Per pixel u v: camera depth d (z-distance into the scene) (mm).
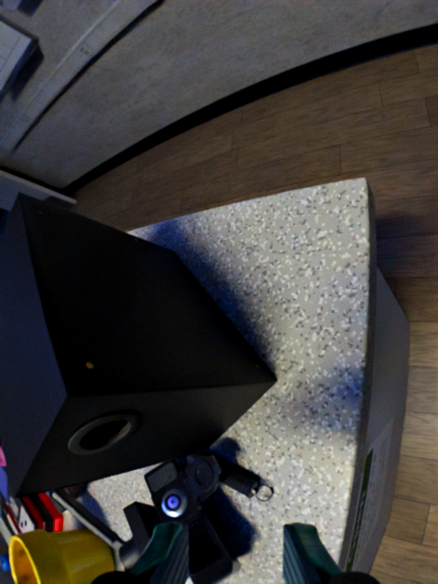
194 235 283
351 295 189
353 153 1137
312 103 1286
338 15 941
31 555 224
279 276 223
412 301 941
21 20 967
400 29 936
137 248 239
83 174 2436
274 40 1114
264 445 208
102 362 114
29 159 2172
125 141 1964
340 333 189
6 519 506
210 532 185
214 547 177
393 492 787
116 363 119
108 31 1053
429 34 916
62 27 1040
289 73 1292
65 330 114
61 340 108
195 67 1309
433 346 880
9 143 1870
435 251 913
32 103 1484
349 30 1000
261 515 199
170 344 158
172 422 155
